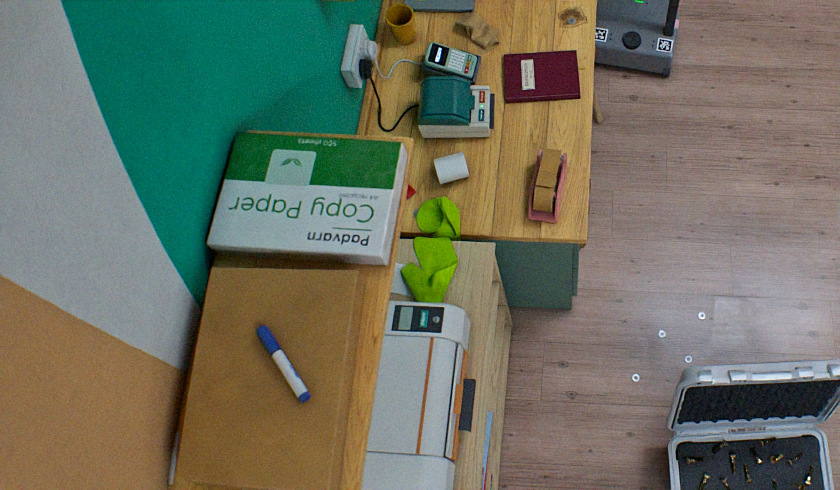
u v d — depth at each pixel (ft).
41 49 2.667
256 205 4.208
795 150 9.602
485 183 6.698
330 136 4.594
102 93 3.132
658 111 9.841
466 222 6.533
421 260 6.166
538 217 6.514
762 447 7.482
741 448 7.478
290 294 3.907
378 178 4.284
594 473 7.906
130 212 3.401
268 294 3.905
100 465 3.071
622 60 9.861
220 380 3.707
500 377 8.093
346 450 3.803
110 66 3.181
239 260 4.242
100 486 3.052
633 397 8.249
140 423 3.463
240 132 4.411
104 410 3.146
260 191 4.246
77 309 2.971
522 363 8.402
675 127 9.737
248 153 4.350
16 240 2.555
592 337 8.533
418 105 6.954
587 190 6.675
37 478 2.612
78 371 2.957
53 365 2.773
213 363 3.743
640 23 9.815
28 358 2.605
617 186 9.361
